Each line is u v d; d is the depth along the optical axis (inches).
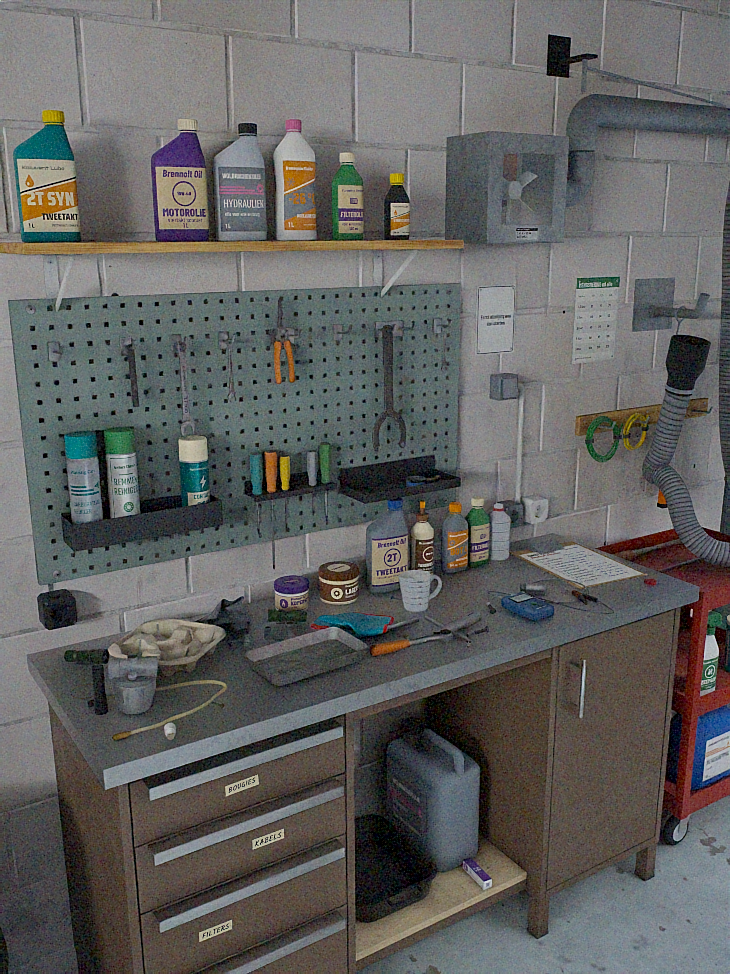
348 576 90.63
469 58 91.75
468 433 102.36
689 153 111.41
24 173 67.58
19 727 81.86
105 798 68.90
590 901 101.59
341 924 78.36
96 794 71.20
